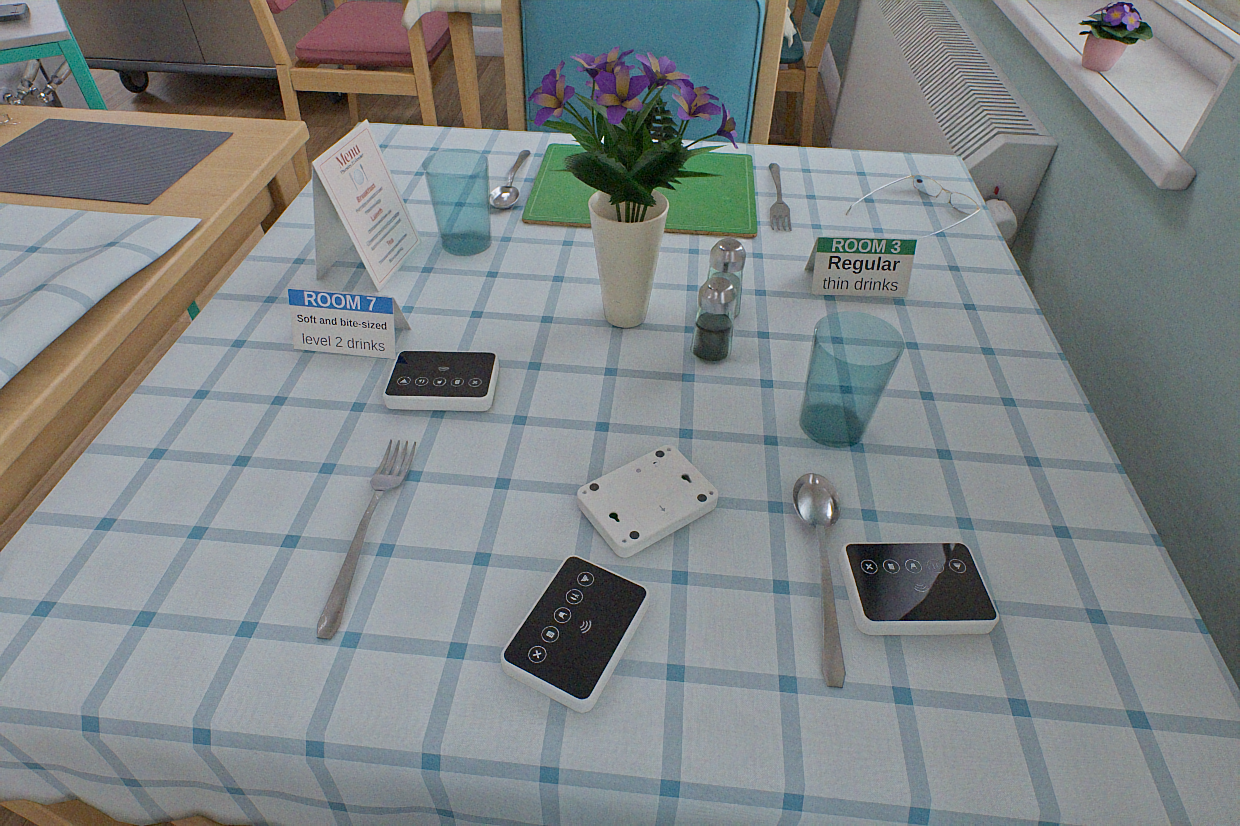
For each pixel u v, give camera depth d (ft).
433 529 1.904
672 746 1.520
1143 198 3.160
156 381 2.293
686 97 2.035
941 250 2.889
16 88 7.417
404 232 2.778
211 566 1.816
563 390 2.286
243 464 2.054
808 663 1.653
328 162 2.407
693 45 3.811
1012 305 2.634
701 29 3.770
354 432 2.147
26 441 2.218
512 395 2.267
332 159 2.424
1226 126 2.710
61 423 2.525
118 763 1.654
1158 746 1.532
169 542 1.865
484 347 2.431
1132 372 3.142
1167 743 1.536
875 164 3.410
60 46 4.484
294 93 7.320
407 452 2.094
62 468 5.236
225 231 3.361
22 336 2.289
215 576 1.796
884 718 1.567
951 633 1.701
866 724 1.557
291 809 1.735
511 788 1.531
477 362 2.293
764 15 3.844
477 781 1.524
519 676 1.593
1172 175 2.852
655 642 1.685
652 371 2.355
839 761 1.503
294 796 1.684
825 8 6.830
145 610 1.728
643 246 2.251
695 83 3.911
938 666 1.652
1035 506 1.982
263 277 2.701
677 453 2.034
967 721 1.564
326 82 7.185
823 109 9.881
